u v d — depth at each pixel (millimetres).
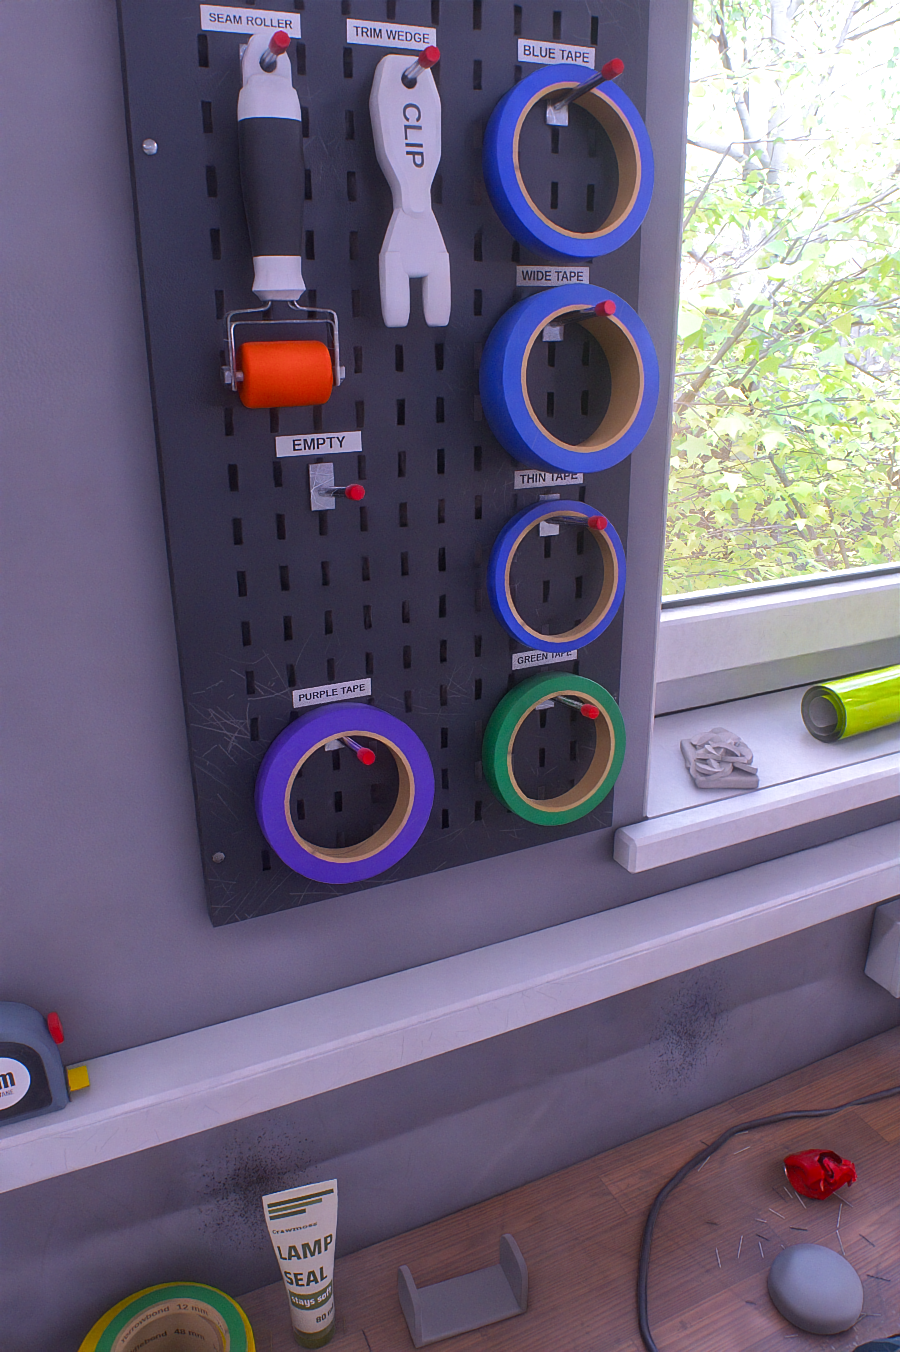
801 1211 806
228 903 614
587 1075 835
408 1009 668
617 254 589
